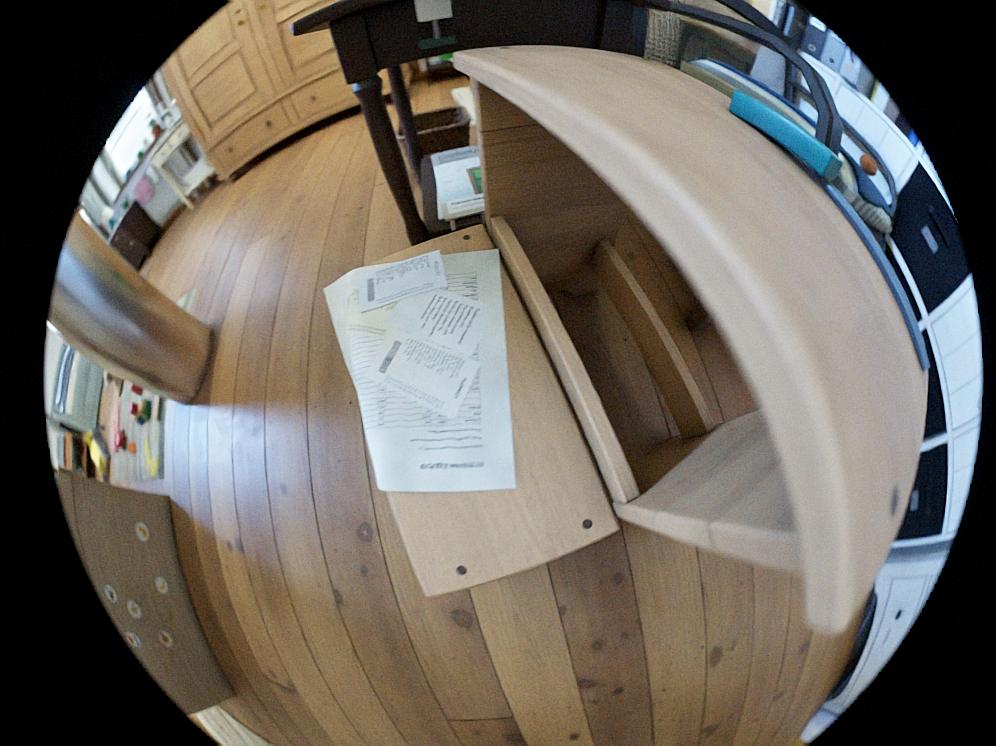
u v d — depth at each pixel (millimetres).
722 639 326
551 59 108
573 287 542
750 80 198
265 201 807
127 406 488
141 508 254
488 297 311
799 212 58
